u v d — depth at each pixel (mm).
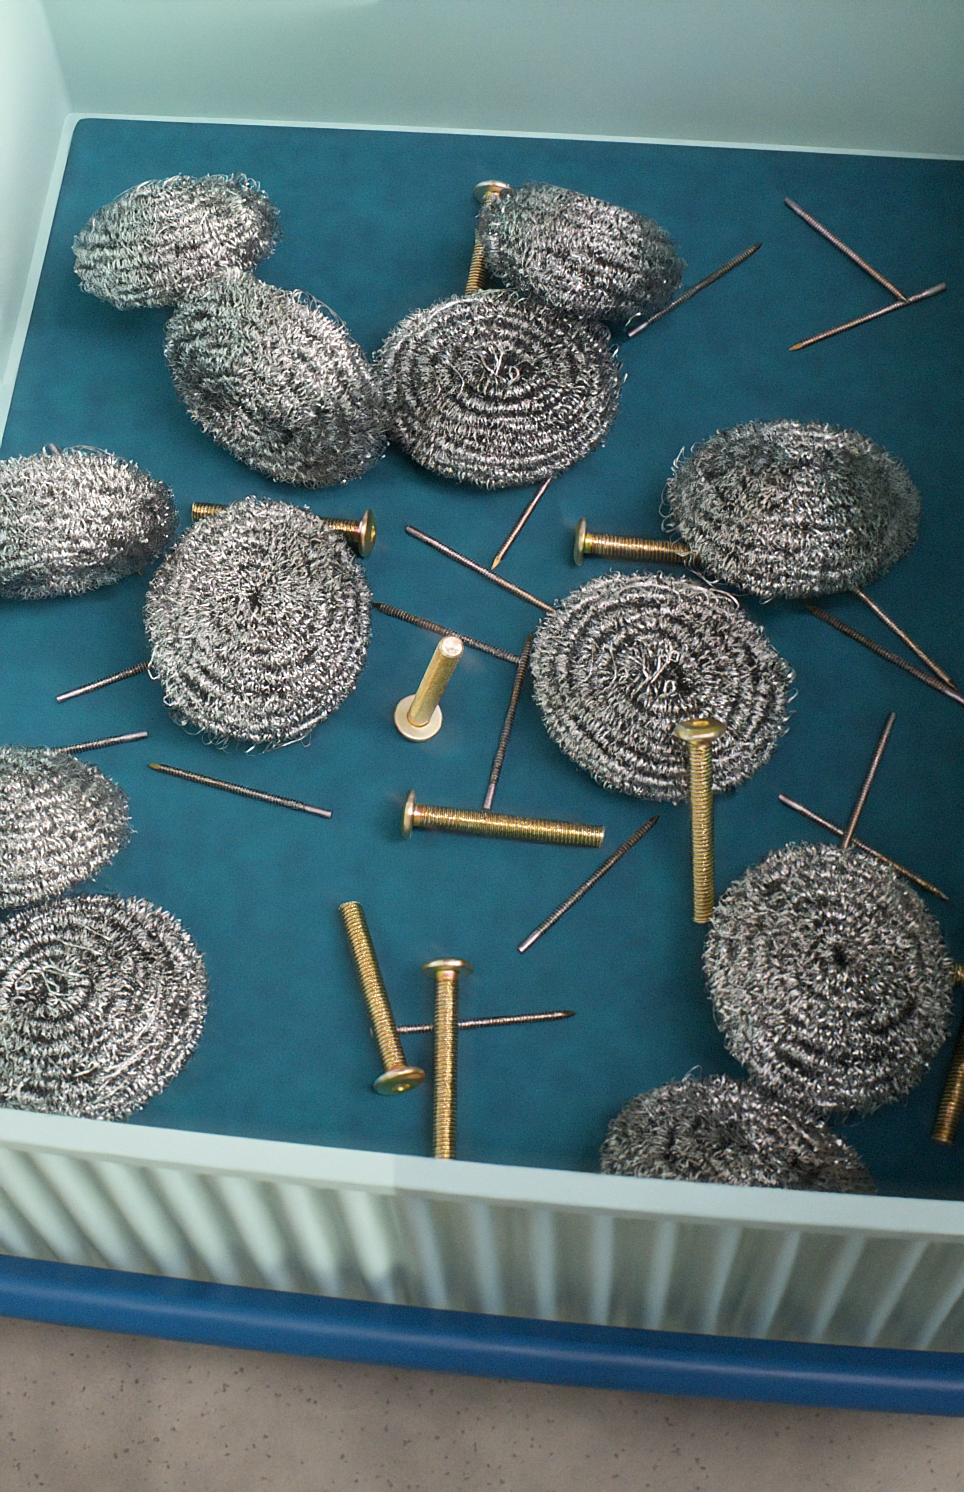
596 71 905
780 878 727
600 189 920
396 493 863
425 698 790
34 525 798
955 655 800
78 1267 693
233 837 805
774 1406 713
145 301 874
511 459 831
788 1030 697
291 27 914
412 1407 730
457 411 840
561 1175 563
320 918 785
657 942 764
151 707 834
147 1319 676
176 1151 580
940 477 835
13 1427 744
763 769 790
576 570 837
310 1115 751
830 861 725
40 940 756
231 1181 593
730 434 813
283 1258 670
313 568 811
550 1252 613
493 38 900
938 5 843
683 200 911
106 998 773
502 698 816
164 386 901
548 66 908
